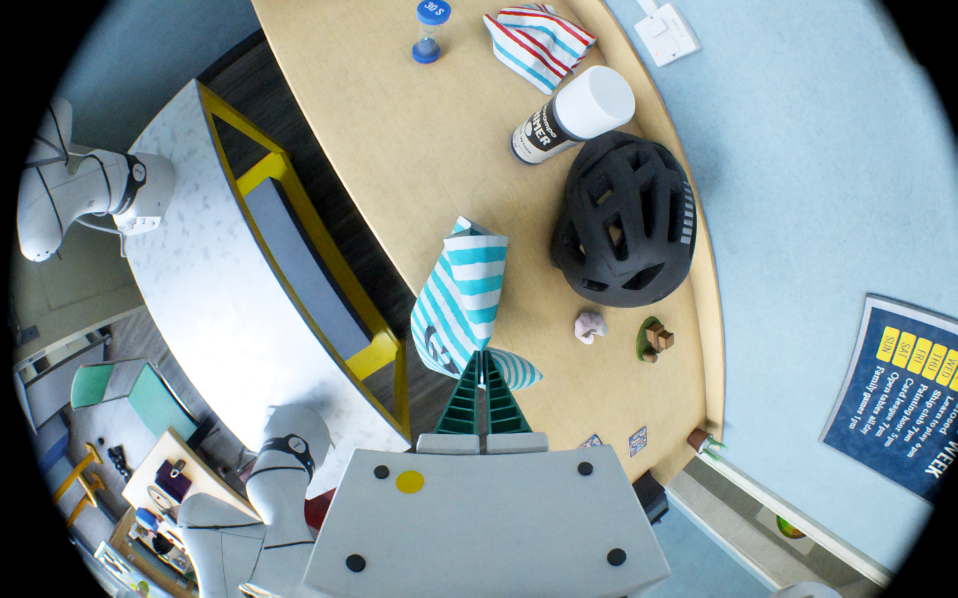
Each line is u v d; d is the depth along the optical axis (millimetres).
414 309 368
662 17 236
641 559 54
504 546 64
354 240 1132
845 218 183
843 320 236
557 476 91
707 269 503
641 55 344
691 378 658
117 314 375
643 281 328
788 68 149
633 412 594
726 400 657
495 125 370
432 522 72
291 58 248
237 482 1088
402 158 342
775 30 125
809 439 357
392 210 353
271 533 219
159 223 302
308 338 480
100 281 315
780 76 169
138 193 214
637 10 275
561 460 98
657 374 593
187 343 379
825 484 292
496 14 322
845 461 233
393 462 95
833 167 170
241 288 415
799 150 211
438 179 364
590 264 347
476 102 354
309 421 478
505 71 354
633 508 73
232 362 428
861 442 186
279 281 447
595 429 561
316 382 499
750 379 530
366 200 340
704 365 665
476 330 205
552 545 64
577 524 70
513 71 357
